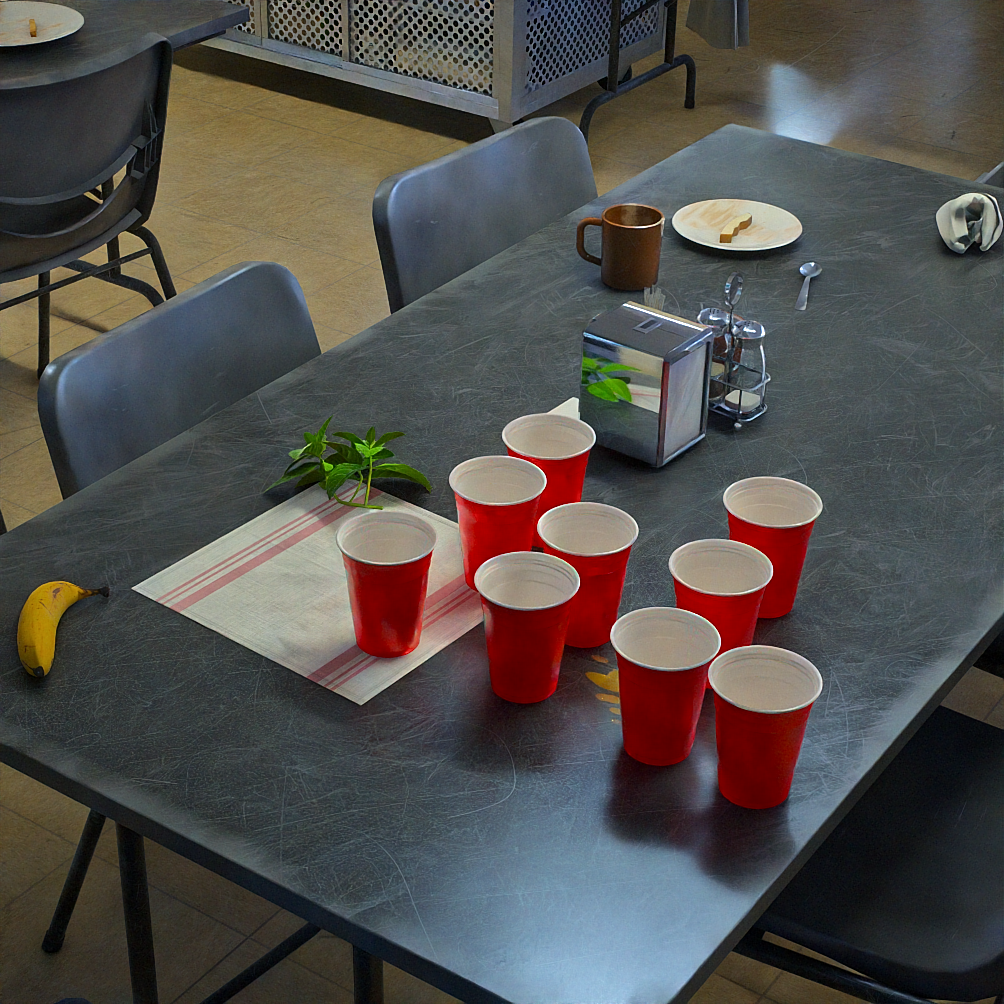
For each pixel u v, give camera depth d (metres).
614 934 1.561
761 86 5.585
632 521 1.878
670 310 2.555
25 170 3.158
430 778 1.724
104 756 1.741
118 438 2.281
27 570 1.997
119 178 4.896
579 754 1.757
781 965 1.974
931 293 2.616
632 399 2.170
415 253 2.727
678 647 1.760
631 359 2.148
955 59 5.826
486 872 1.620
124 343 2.291
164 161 5.000
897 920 2.007
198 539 2.054
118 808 1.692
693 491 2.158
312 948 2.592
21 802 2.835
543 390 2.356
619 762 1.748
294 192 4.839
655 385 2.142
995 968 1.891
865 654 1.898
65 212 3.541
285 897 1.605
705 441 2.256
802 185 2.938
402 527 1.884
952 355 2.458
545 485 1.930
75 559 2.016
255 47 5.307
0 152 3.105
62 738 1.762
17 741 1.757
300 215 4.715
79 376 2.216
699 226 2.780
